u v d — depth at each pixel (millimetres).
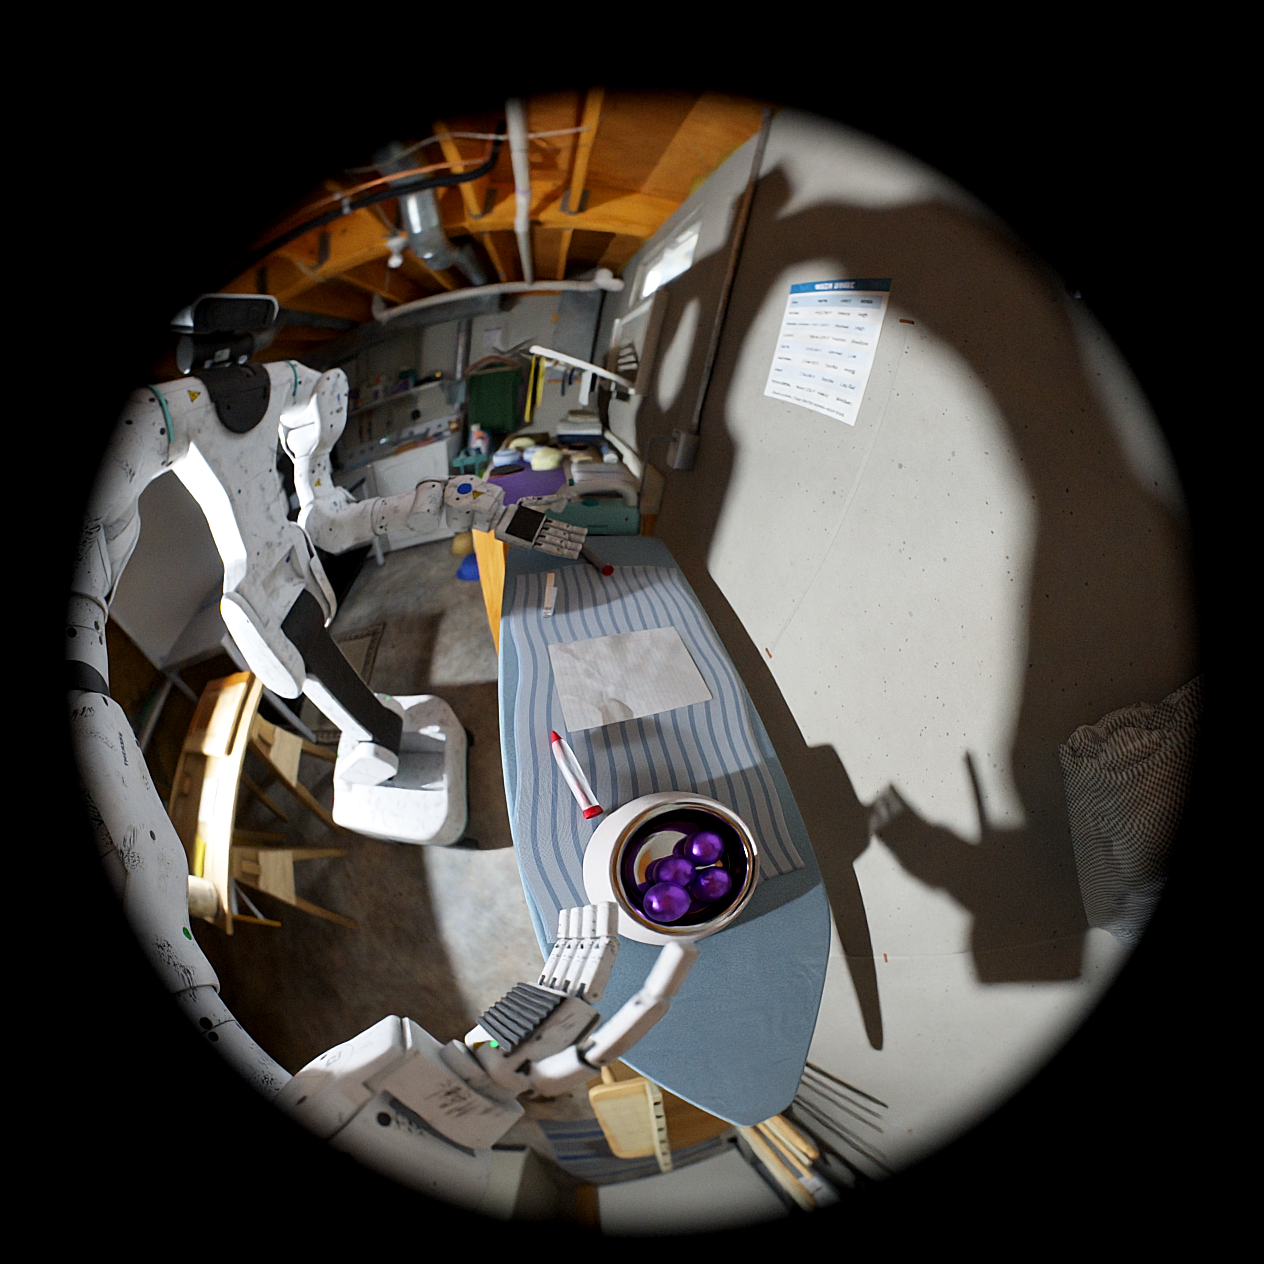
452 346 1187
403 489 1619
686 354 527
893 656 276
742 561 562
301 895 392
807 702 438
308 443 185
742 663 610
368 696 542
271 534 167
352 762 539
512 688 418
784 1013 148
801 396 290
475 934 693
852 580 325
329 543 334
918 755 234
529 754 362
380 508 378
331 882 546
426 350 1090
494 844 973
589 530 715
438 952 575
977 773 146
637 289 663
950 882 133
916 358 89
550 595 505
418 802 691
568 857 291
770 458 414
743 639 597
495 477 937
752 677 580
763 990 182
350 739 716
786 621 469
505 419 1837
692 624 552
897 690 272
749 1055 103
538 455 962
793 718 472
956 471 128
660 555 684
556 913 244
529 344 1475
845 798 350
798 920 250
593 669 459
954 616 183
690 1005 174
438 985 458
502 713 393
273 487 134
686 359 536
